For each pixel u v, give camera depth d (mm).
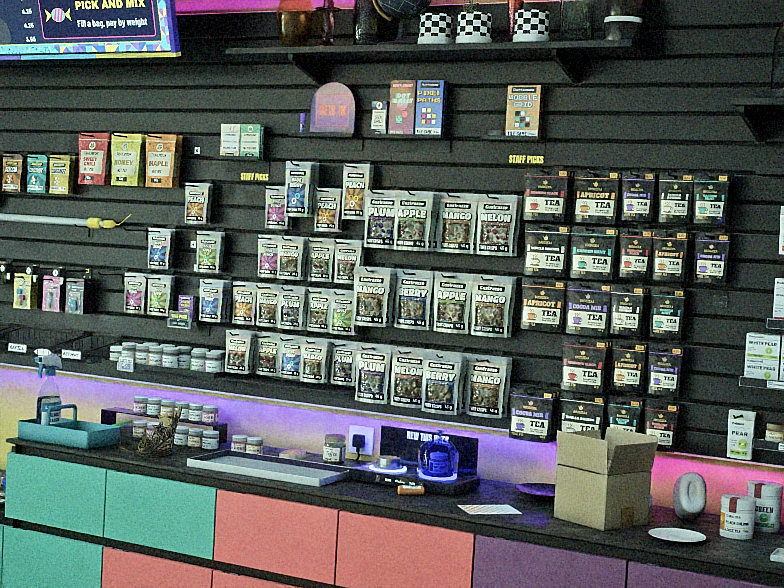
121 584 3808
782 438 3273
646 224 3524
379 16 3902
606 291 3520
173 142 4195
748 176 3391
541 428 3575
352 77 3950
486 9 3735
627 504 3236
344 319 3885
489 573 3246
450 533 3296
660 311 3447
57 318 4529
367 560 3412
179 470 3696
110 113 4400
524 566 3201
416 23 3843
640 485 3262
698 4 3445
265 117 4102
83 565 3876
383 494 3484
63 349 4295
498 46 3501
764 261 3391
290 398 4077
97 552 3849
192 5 4254
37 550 3962
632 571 3070
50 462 3931
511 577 3218
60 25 4073
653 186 3459
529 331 3690
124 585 3803
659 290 3452
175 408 4186
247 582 3595
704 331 3453
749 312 3396
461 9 3773
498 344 3736
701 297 3455
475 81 3756
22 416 4642
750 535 3186
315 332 4047
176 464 3747
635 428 3497
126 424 4261
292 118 4055
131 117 4357
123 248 4386
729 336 3421
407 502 3399
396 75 3878
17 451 4033
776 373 3287
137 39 3945
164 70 4288
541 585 3181
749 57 3400
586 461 3228
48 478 3936
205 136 4216
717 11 3421
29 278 4507
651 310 3464
